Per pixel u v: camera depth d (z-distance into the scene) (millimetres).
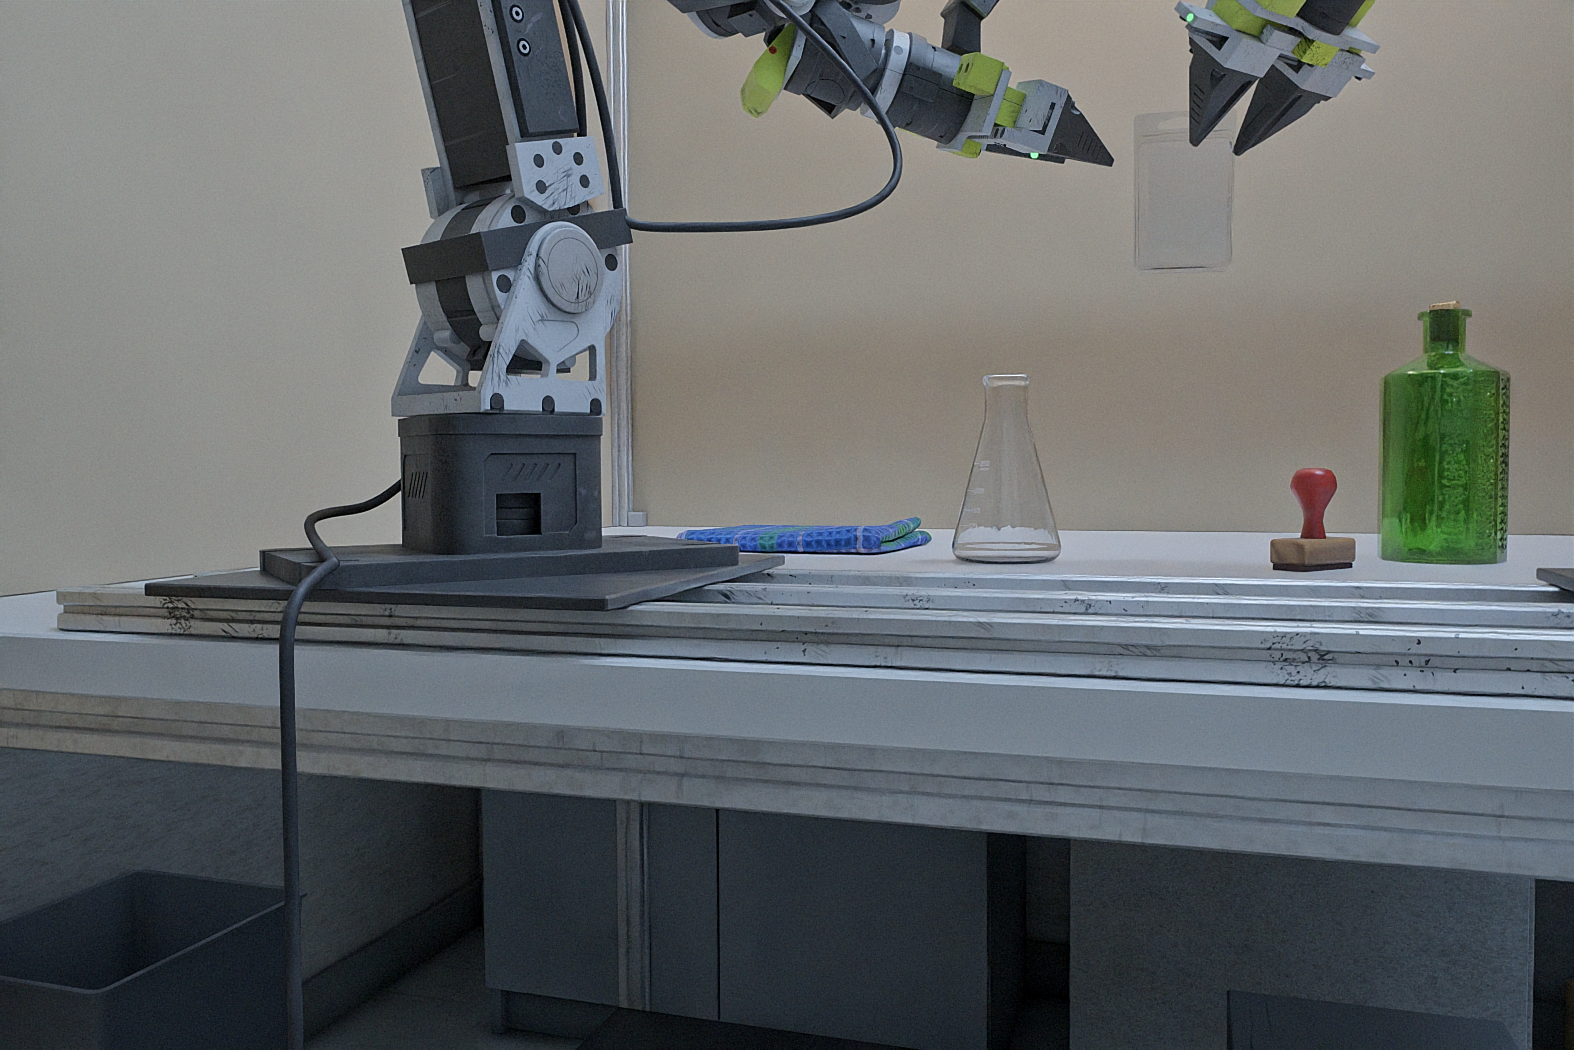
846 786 474
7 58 745
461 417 565
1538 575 576
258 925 1404
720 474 1521
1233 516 1340
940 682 445
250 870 1848
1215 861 1459
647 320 1542
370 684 520
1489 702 392
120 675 561
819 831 1764
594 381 614
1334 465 1307
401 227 1124
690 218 1519
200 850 1754
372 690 520
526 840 1915
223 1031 1361
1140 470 1368
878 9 835
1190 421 1350
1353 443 1301
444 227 606
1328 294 1302
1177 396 1353
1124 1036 1501
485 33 574
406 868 2220
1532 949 1377
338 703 525
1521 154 1242
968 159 1411
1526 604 484
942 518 1439
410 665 513
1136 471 1370
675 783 489
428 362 1166
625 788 496
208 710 559
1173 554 1024
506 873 1928
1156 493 1364
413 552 587
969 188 1413
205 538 900
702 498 1530
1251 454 1332
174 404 871
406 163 1130
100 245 810
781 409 1493
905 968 1733
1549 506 1248
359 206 1066
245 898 1504
